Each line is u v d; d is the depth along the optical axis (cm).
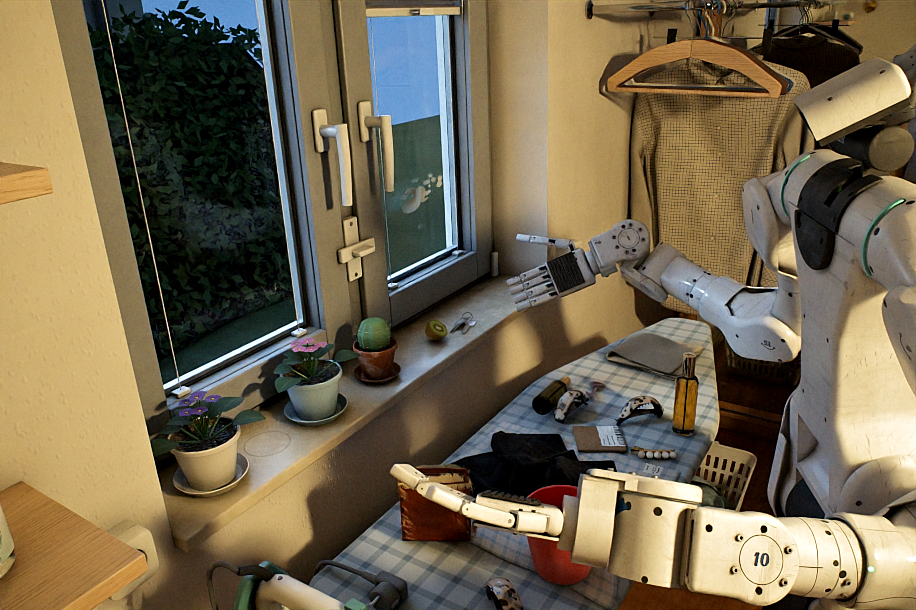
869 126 76.6
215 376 116.1
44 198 72.9
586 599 92.4
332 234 129.3
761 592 63.9
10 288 71.5
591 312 207.3
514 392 173.3
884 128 72.6
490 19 163.5
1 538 61.2
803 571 66.9
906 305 60.6
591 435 127.7
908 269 64.2
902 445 82.8
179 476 104.3
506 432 130.5
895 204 68.6
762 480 256.3
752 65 159.2
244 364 119.8
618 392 143.0
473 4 154.3
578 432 128.8
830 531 69.2
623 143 206.2
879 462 81.2
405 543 104.1
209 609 101.5
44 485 78.0
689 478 116.8
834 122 73.0
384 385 130.3
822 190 81.3
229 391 115.2
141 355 100.5
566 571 93.1
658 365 150.5
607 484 67.5
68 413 78.9
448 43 153.8
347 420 119.2
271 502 108.6
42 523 68.7
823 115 73.2
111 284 80.7
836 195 84.7
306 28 115.9
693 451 122.6
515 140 170.2
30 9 68.7
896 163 73.6
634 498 67.1
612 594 92.7
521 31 160.3
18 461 75.1
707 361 153.9
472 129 162.6
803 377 93.1
